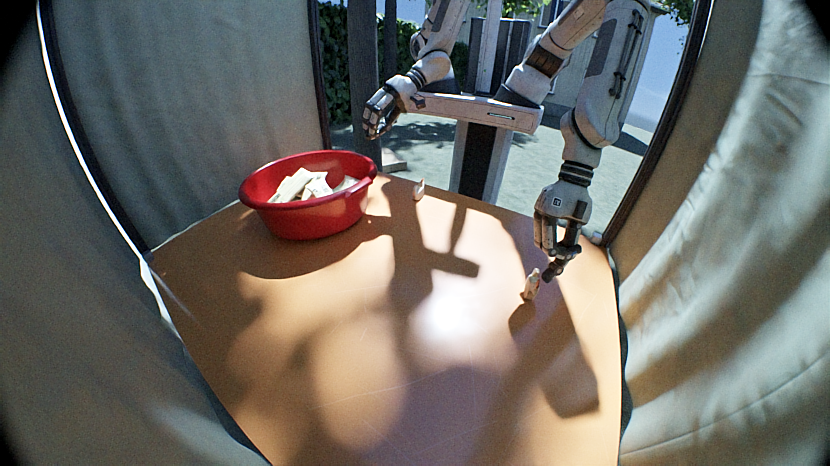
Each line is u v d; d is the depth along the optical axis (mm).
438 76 609
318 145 990
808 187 75
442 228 658
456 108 762
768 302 119
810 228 74
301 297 451
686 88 313
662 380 250
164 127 450
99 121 290
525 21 682
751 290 143
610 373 343
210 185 644
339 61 4239
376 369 353
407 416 301
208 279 464
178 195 564
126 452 62
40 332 52
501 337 405
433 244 601
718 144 239
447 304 459
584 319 435
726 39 176
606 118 292
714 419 128
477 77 898
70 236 139
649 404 256
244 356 343
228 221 648
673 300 297
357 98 1566
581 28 399
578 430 277
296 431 270
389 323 420
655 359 277
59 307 83
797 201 91
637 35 229
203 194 631
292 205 466
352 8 1173
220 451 163
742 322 148
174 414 166
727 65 192
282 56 663
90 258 170
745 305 148
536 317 439
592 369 352
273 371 332
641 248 460
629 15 221
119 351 143
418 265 540
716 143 244
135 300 251
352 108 1655
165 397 176
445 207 750
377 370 352
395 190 828
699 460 121
